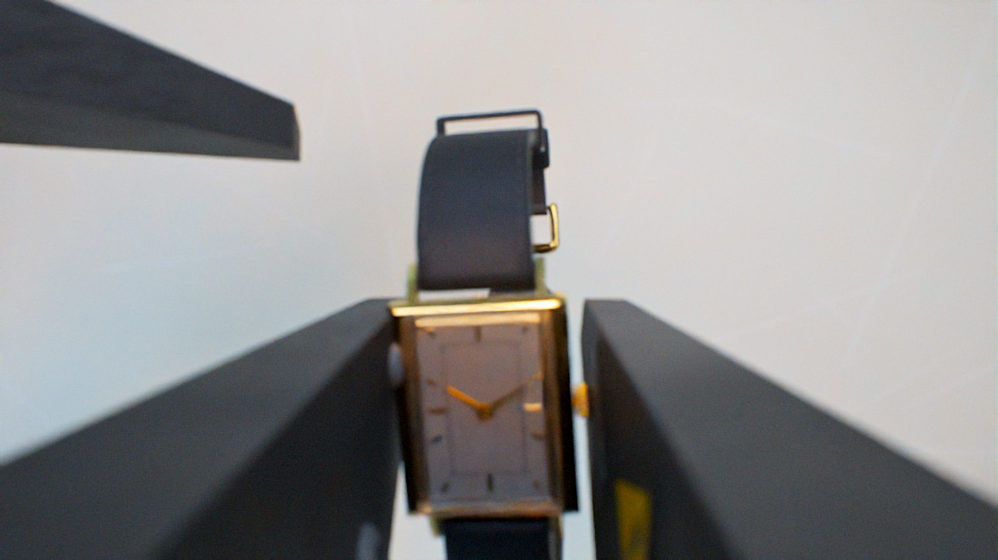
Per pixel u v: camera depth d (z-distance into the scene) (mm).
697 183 419
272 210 421
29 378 426
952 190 418
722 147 418
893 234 419
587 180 419
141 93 89
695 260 421
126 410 58
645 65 416
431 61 416
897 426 424
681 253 420
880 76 415
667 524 51
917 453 425
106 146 107
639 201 419
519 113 121
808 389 424
